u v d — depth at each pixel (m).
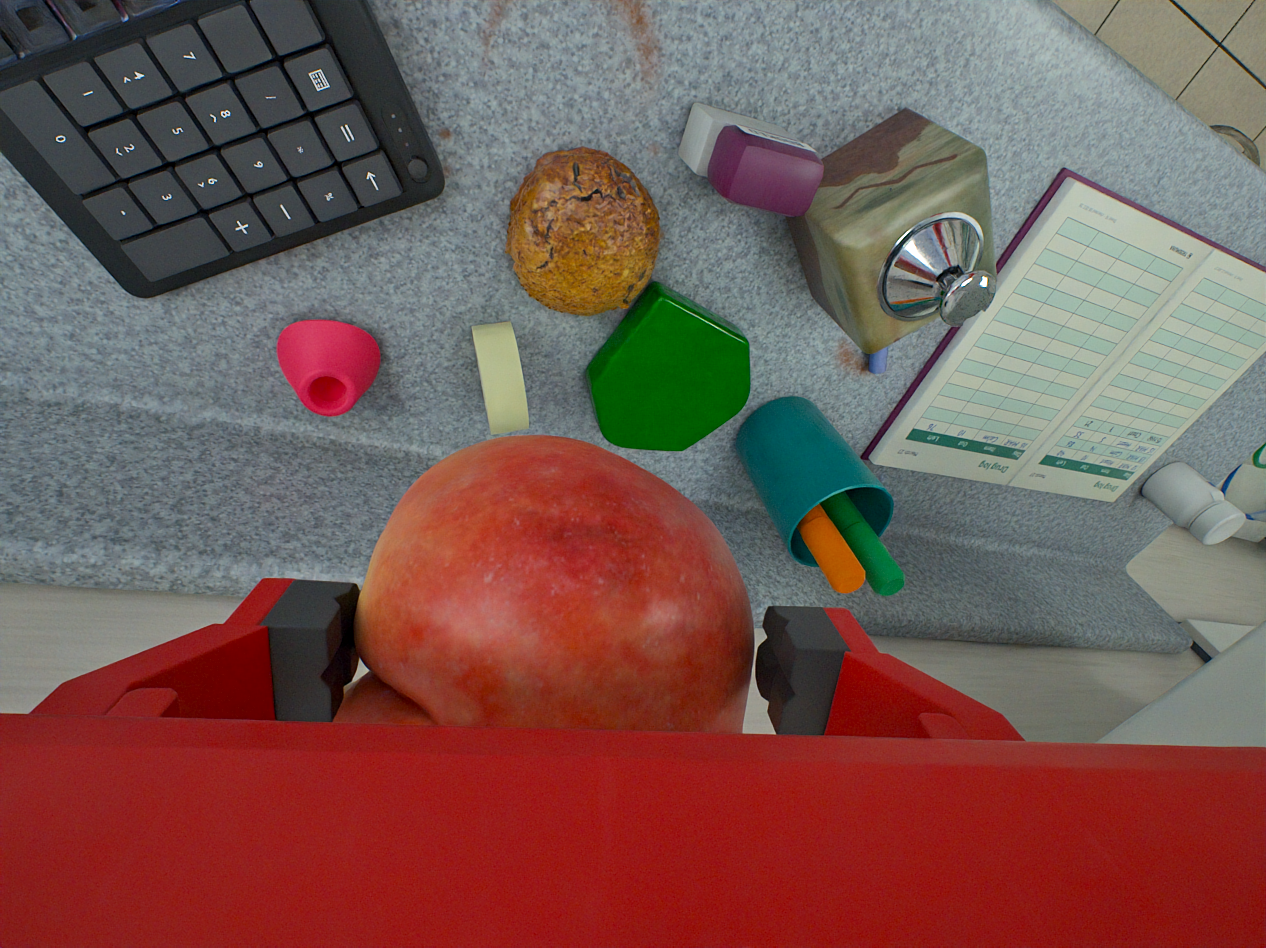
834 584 0.383
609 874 0.060
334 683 0.111
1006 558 0.659
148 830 0.059
